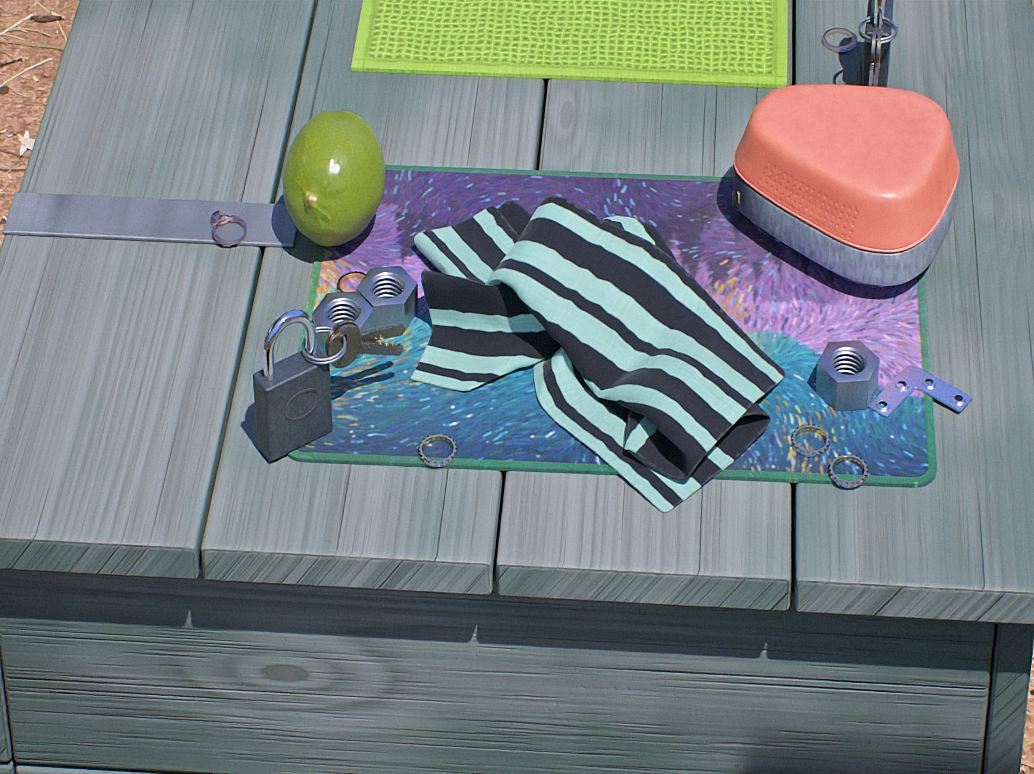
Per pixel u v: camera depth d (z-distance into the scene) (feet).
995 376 5.138
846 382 5.031
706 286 5.316
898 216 5.194
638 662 4.977
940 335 5.221
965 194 5.522
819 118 5.343
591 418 5.046
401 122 5.706
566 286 5.104
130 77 5.824
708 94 5.766
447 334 5.210
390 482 4.950
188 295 5.321
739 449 4.979
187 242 5.430
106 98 5.773
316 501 4.917
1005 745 5.006
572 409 5.064
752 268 5.353
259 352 5.202
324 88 5.791
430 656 5.007
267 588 4.958
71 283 5.349
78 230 5.449
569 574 4.805
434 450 4.997
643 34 5.905
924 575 4.776
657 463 4.948
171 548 4.846
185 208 5.496
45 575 4.983
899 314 5.253
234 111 5.737
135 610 5.007
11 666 5.095
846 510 4.891
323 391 4.980
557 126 5.692
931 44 5.886
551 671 5.003
